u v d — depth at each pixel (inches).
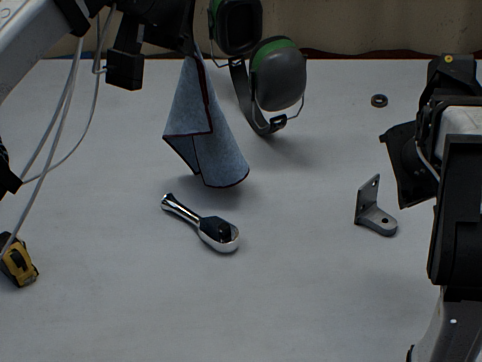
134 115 54.78
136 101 55.66
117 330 44.06
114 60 36.52
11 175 32.25
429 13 54.95
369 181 45.91
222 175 47.24
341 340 43.08
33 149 53.12
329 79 56.26
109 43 58.30
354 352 42.59
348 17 55.34
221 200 49.65
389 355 42.40
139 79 36.95
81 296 45.57
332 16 55.64
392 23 56.13
